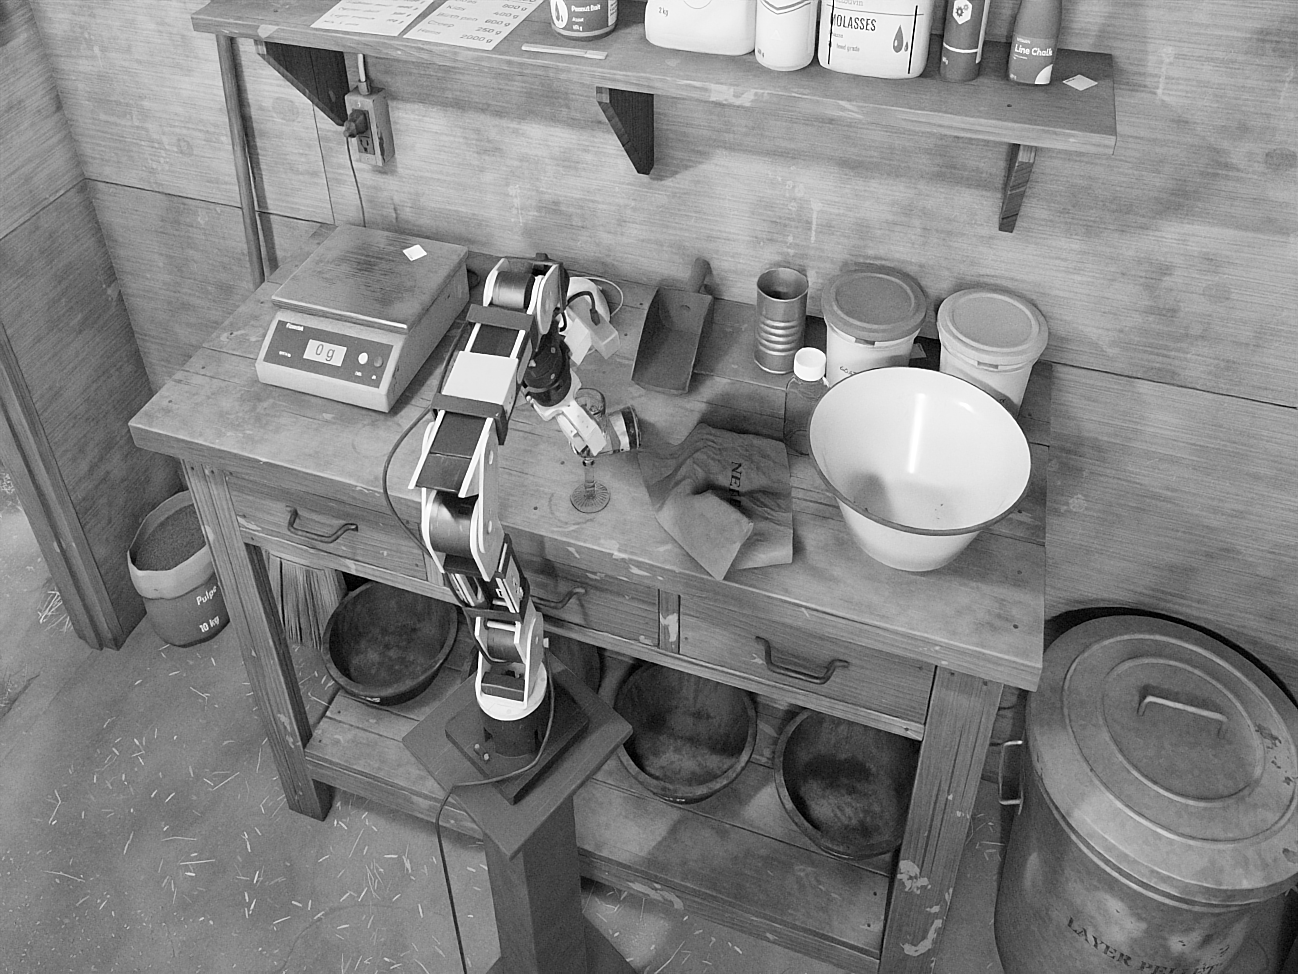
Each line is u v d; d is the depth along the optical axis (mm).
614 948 1983
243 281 2223
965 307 1564
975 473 1431
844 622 1340
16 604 2652
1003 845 2124
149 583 2392
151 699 2434
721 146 1696
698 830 1929
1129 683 1692
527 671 1288
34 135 2092
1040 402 1621
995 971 1948
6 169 2043
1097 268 1589
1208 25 1376
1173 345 1609
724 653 1518
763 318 1651
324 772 2088
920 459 1489
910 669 1410
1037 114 1304
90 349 2314
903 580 1370
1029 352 1482
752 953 1983
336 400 1668
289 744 2079
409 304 1662
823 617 1348
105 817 2221
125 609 2541
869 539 1353
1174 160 1474
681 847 1906
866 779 1985
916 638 1312
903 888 1652
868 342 1526
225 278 2236
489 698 1308
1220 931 1565
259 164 2045
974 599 1344
